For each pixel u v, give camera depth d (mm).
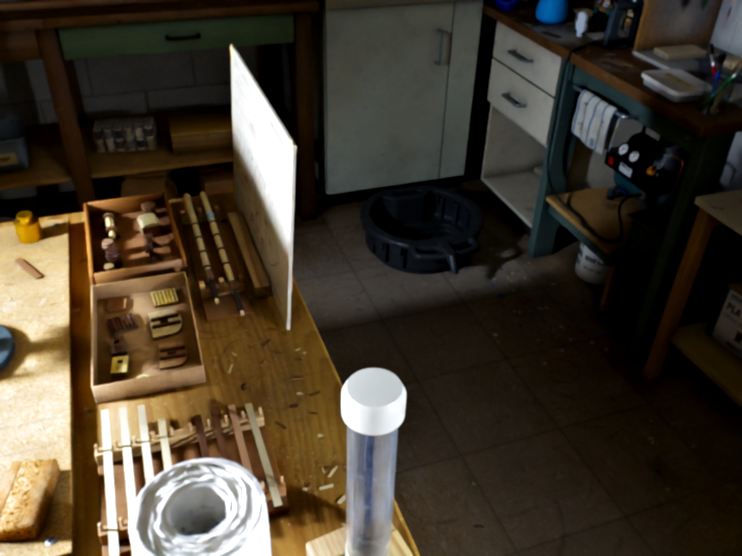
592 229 2323
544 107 2400
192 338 1005
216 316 1042
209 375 947
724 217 1713
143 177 2657
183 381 922
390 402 531
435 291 2471
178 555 310
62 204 2897
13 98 2717
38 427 840
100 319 1034
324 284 2487
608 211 2425
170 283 1096
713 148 1770
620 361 2195
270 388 930
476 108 3461
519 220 2838
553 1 2350
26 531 708
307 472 819
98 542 737
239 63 1121
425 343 2240
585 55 2133
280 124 909
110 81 2804
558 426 1964
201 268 1143
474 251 2425
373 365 2149
